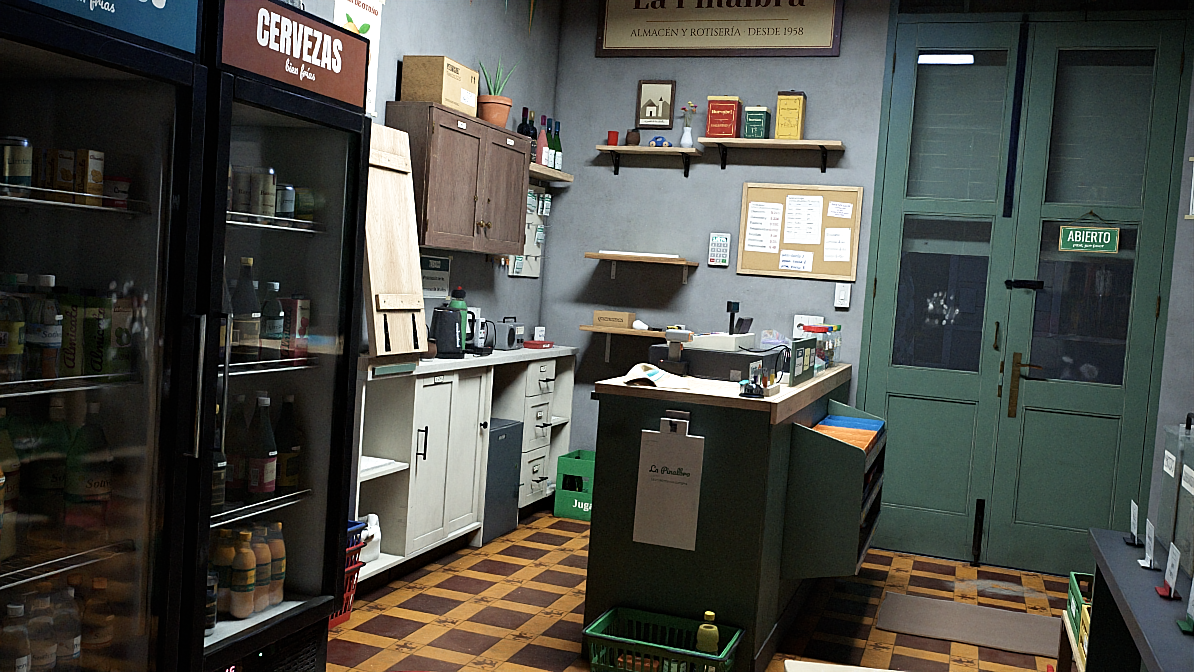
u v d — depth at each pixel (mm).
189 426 2458
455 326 4635
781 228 5579
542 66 5790
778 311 5608
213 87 2463
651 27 5791
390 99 4355
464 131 4518
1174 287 4981
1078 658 2917
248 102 2562
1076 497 5158
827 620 4227
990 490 5278
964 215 5288
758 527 3398
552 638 3791
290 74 2731
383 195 3990
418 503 4375
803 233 5539
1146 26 4991
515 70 5468
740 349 4130
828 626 4152
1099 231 5066
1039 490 5213
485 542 5024
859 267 5462
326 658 3175
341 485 3090
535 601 4202
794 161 5559
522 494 5387
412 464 4276
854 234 5449
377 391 4304
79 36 2069
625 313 5726
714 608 3453
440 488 4550
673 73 5765
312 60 2814
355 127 2997
